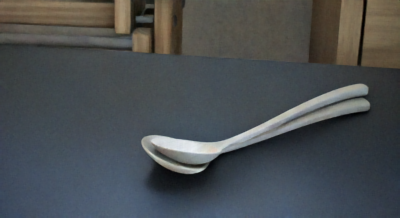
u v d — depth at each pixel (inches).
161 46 43.66
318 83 25.94
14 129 23.39
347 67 26.90
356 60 31.41
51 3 44.72
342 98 23.93
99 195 20.78
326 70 26.70
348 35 31.03
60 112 24.22
